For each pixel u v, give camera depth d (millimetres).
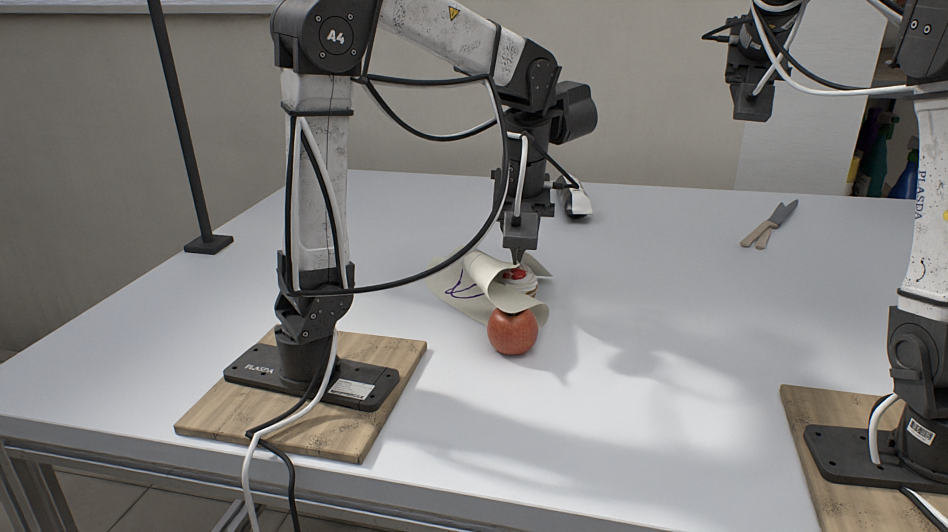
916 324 551
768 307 885
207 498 1626
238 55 1574
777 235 1109
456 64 687
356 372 729
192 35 1580
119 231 1914
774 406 693
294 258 624
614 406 698
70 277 2047
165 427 685
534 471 613
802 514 560
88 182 1861
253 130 1655
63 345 839
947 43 489
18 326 2209
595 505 573
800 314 866
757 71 825
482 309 896
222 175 1738
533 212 805
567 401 708
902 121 2189
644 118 1405
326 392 697
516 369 765
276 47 610
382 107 627
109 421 697
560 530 580
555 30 1371
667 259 1032
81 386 756
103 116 1748
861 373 743
